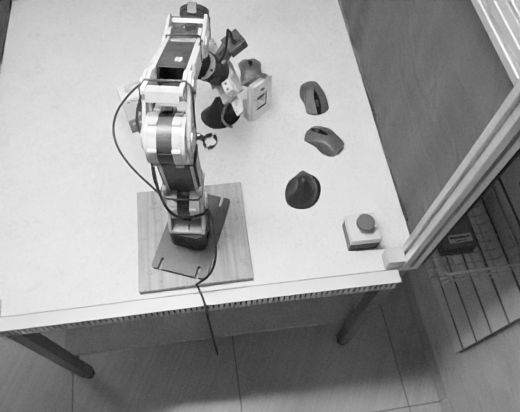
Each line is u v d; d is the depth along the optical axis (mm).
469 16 799
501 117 667
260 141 1264
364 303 1422
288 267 1100
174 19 939
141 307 1057
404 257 1076
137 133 1271
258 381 1789
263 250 1119
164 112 769
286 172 1220
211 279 1068
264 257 1111
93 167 1221
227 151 1248
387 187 1201
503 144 681
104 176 1209
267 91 1237
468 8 800
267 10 1492
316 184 1195
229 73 1067
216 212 1135
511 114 658
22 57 1393
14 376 1789
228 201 1149
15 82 1349
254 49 1416
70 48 1410
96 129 1276
